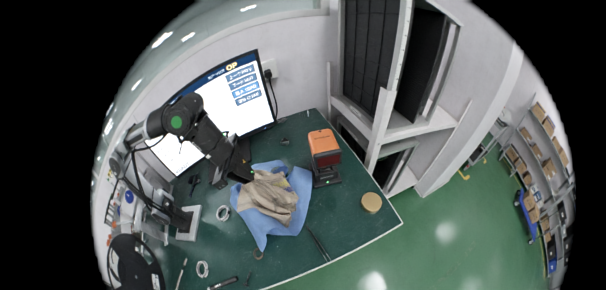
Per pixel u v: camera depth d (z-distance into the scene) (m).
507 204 1.255
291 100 0.626
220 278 0.341
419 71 0.345
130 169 0.113
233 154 0.254
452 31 0.225
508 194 1.337
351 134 0.712
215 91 0.277
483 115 0.451
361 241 0.401
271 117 0.471
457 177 1.431
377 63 0.336
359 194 0.465
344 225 0.422
